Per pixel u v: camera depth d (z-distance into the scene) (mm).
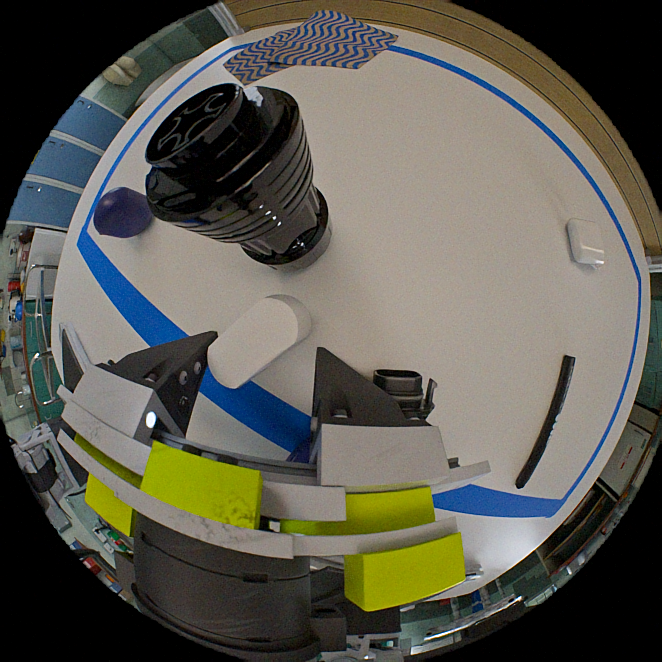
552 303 123
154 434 58
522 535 135
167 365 79
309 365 143
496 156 118
